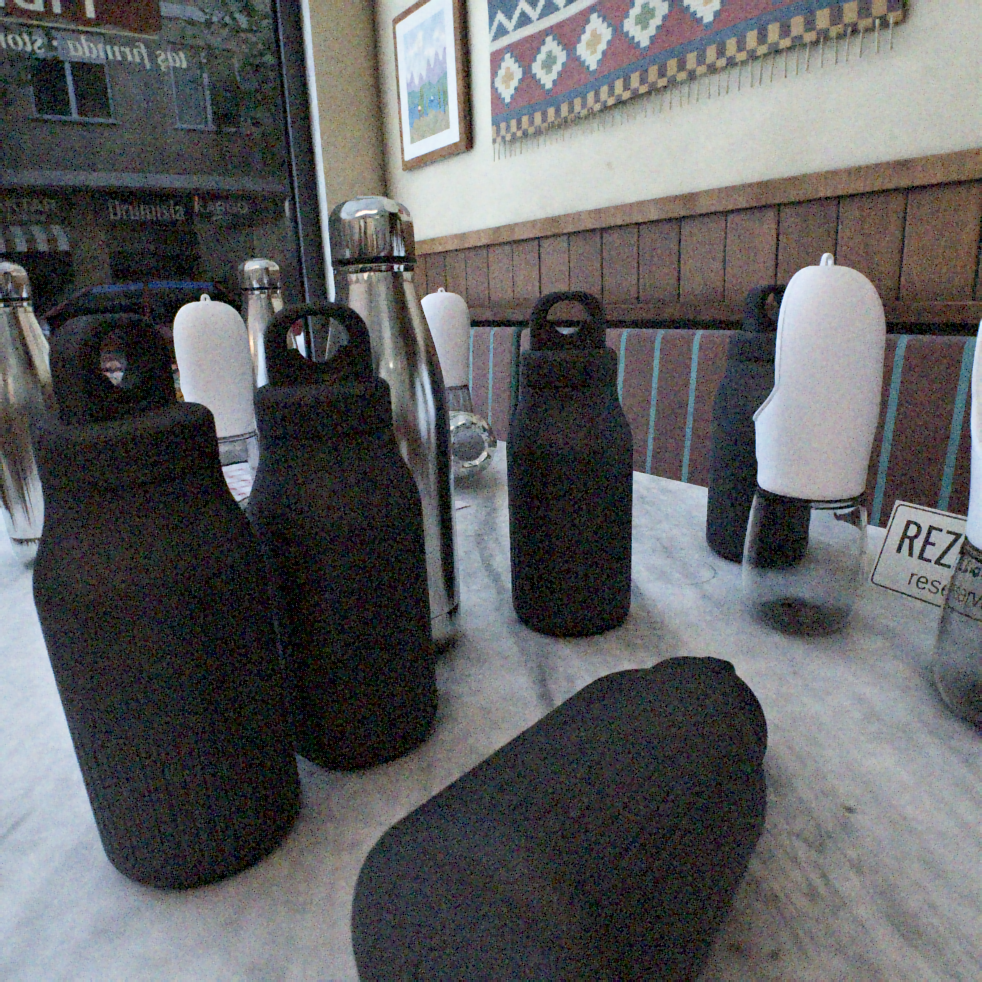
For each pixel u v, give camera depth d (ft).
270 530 0.863
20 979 0.653
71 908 0.740
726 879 0.544
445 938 0.443
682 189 3.952
